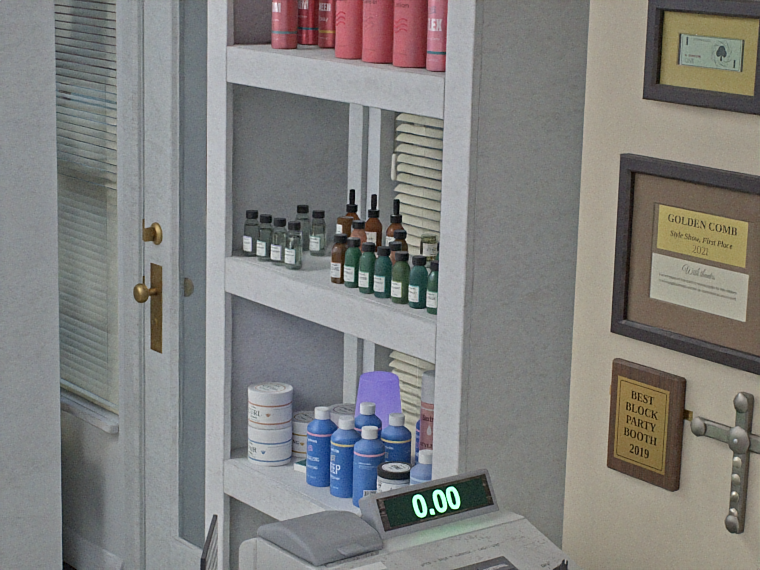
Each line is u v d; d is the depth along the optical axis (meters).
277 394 3.467
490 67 2.802
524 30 2.832
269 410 3.471
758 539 2.253
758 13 2.132
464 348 2.882
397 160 3.855
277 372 3.632
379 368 3.966
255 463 3.497
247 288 3.382
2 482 4.777
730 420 2.268
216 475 3.553
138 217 4.720
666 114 2.298
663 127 2.305
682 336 2.297
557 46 2.884
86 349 5.156
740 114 2.198
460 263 2.858
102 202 4.993
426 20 2.968
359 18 3.098
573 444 2.513
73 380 5.242
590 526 2.504
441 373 2.930
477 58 2.781
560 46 2.888
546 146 2.911
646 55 2.287
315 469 3.367
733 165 2.216
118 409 5.030
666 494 2.376
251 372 3.590
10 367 4.726
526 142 2.881
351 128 3.894
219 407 3.514
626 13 2.335
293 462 3.521
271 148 3.516
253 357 3.586
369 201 3.900
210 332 3.510
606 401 2.449
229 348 3.483
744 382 2.242
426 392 3.306
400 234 3.254
